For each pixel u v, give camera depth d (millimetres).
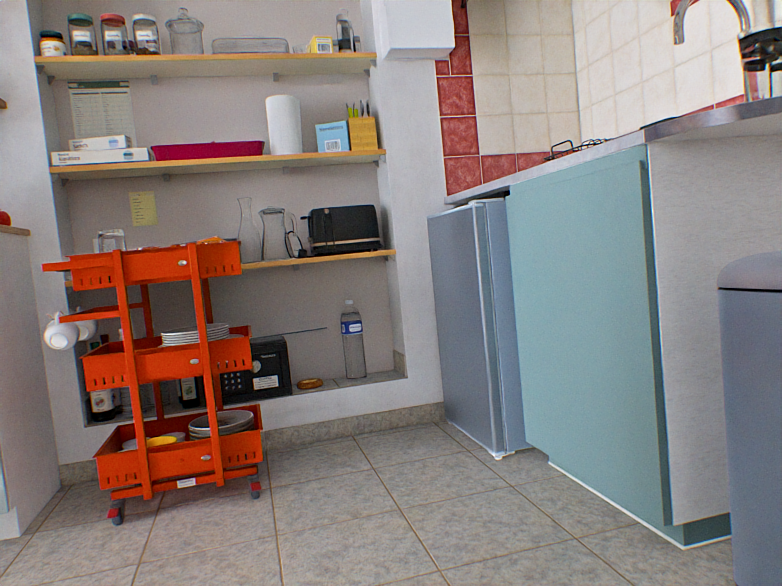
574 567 1243
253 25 2323
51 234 2017
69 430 2057
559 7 2441
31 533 1688
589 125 2424
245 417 1967
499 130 2399
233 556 1435
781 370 948
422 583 1240
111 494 1689
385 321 2508
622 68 2186
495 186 1882
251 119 2337
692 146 1206
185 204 2289
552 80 2448
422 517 1544
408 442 2158
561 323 1541
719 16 1741
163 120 2257
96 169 2032
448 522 1502
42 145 1998
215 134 2306
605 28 2255
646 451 1258
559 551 1312
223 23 2295
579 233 1412
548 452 1692
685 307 1218
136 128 2234
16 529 1666
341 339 2465
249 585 1298
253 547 1471
